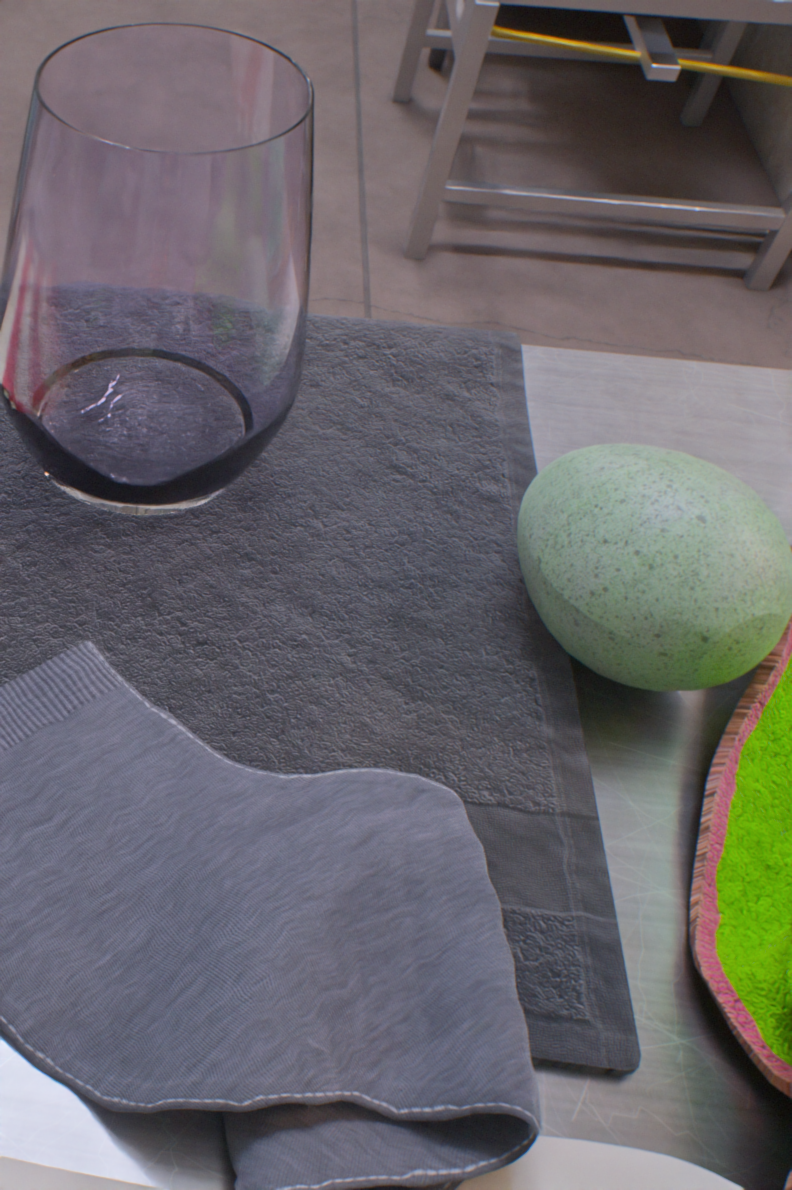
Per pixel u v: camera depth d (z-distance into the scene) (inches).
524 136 85.91
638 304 73.03
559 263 75.72
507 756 12.06
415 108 88.32
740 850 11.25
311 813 10.98
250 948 9.84
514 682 12.66
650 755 12.28
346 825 10.79
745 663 11.43
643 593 11.29
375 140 85.24
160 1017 9.97
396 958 10.25
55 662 12.62
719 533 11.11
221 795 11.53
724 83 91.53
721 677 11.56
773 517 11.47
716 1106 10.03
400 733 12.22
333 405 15.52
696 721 12.57
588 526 11.72
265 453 14.91
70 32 95.46
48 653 12.82
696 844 11.62
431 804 11.12
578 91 90.37
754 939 10.78
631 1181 9.45
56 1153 9.71
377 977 10.12
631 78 91.83
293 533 14.03
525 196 71.75
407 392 15.69
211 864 10.76
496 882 11.16
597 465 12.11
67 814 11.45
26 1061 10.18
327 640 13.00
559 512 12.11
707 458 15.20
